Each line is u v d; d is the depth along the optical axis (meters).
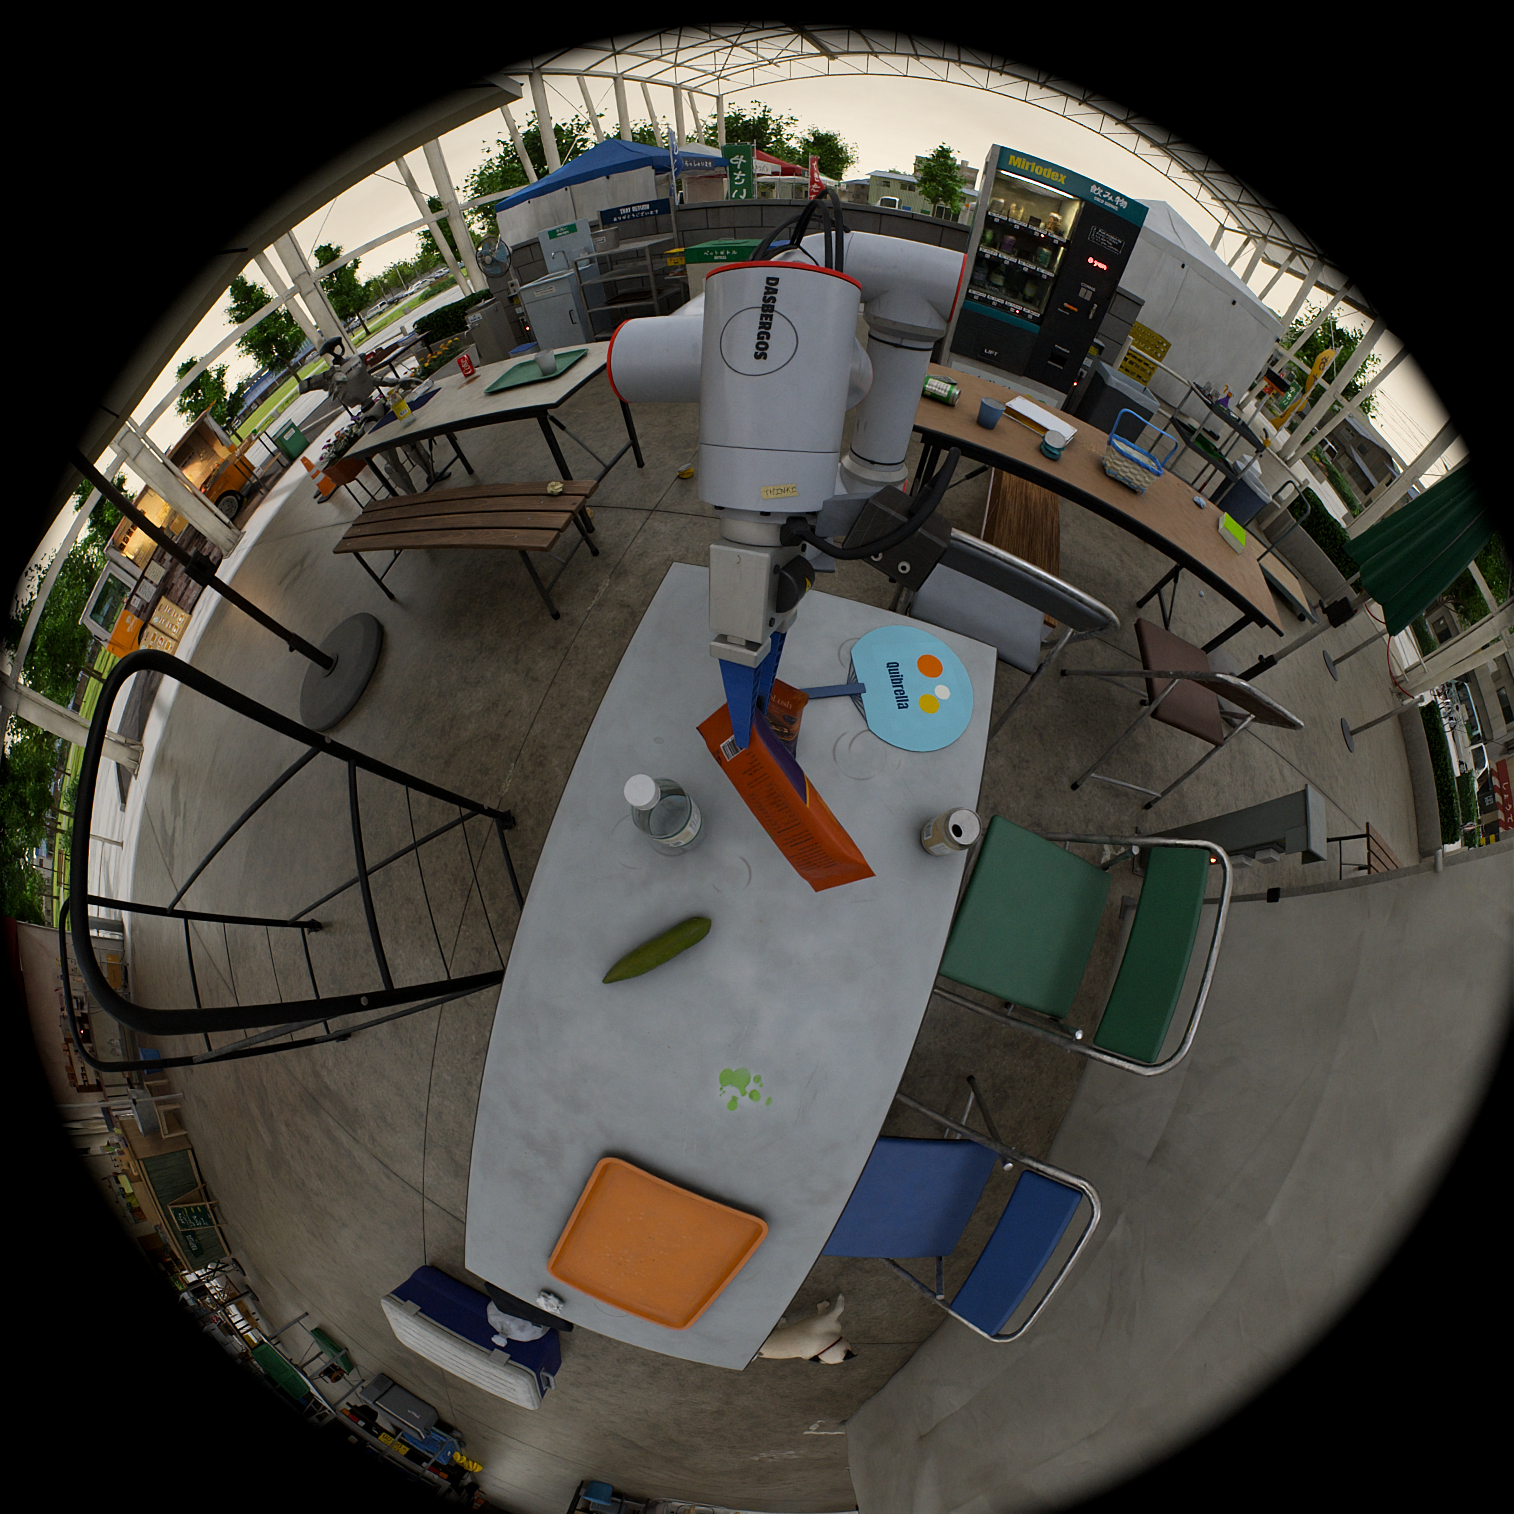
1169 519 0.815
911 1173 0.685
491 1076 0.515
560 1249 0.417
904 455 0.560
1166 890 0.610
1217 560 0.789
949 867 0.591
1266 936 0.591
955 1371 0.528
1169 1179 0.513
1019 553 1.273
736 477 0.186
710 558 0.231
